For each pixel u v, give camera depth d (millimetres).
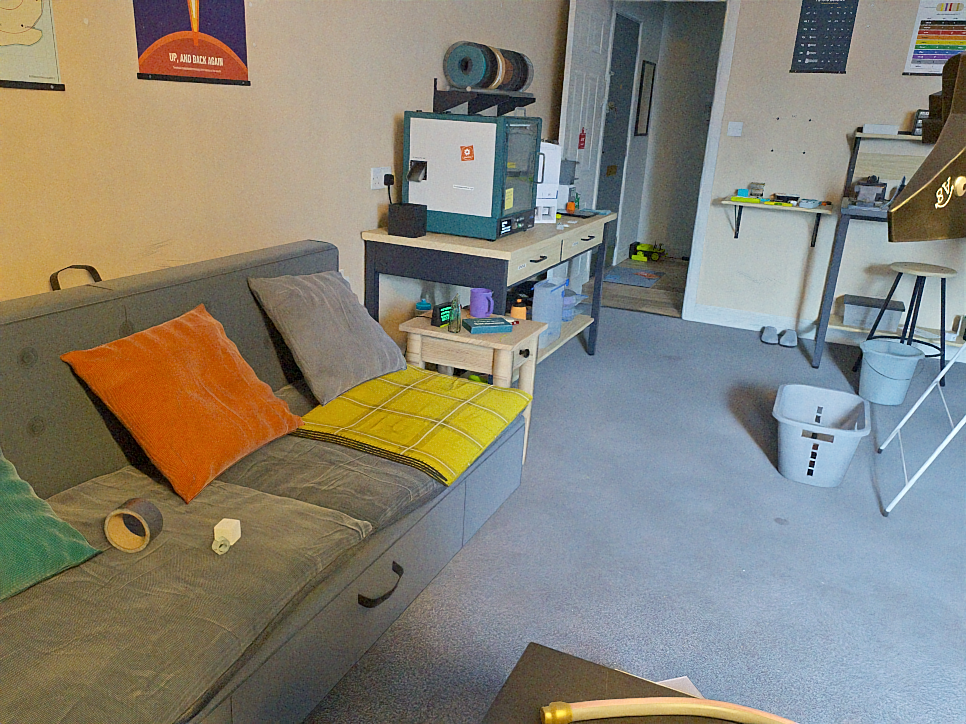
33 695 1192
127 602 1407
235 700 1386
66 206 1941
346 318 2435
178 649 1313
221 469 1840
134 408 1773
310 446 2053
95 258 2042
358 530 1714
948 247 4594
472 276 3007
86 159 1969
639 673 1935
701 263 5187
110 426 1925
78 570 1484
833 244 4835
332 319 2377
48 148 1872
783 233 4934
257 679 1436
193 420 1832
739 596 2271
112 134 2024
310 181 2804
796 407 3325
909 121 4509
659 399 3797
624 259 7346
